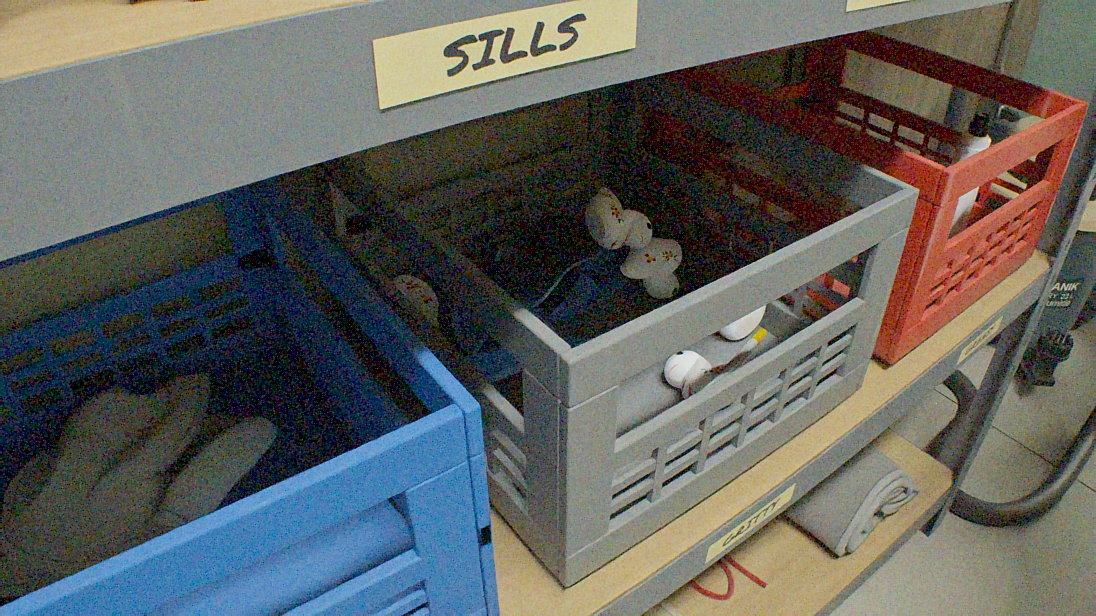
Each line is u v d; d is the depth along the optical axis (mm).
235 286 699
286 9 191
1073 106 708
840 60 956
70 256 584
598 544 474
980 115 744
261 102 194
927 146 897
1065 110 696
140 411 520
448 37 219
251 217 595
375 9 201
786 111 672
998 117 1543
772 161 632
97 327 553
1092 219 1253
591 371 380
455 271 442
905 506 1035
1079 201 780
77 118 166
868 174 555
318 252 460
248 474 547
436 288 755
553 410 398
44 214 171
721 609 904
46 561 456
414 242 481
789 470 580
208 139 189
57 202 171
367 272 589
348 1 199
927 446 1294
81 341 622
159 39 172
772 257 447
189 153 188
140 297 563
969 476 1231
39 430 555
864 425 629
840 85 971
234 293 619
